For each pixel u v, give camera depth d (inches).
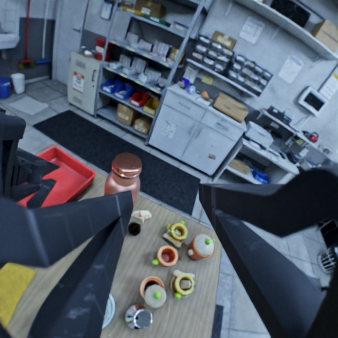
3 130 2.82
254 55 65.17
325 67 59.33
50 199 14.83
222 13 58.48
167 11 61.90
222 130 70.06
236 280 49.01
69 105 81.54
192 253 16.09
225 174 97.18
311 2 46.95
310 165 80.45
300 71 63.56
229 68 70.73
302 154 82.89
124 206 2.72
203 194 3.15
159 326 10.74
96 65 66.15
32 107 66.18
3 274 7.76
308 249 75.16
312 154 83.00
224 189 2.23
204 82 76.75
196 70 74.31
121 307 10.86
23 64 66.76
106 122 85.31
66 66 88.25
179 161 87.62
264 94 73.29
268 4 52.28
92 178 17.77
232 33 62.24
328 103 67.05
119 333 9.12
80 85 73.40
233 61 68.67
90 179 17.39
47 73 88.98
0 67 55.59
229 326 35.84
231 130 69.12
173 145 79.85
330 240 82.93
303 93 66.76
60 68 89.77
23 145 50.06
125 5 62.05
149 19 54.12
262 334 35.62
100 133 76.40
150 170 73.04
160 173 74.44
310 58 59.39
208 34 64.54
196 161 82.00
